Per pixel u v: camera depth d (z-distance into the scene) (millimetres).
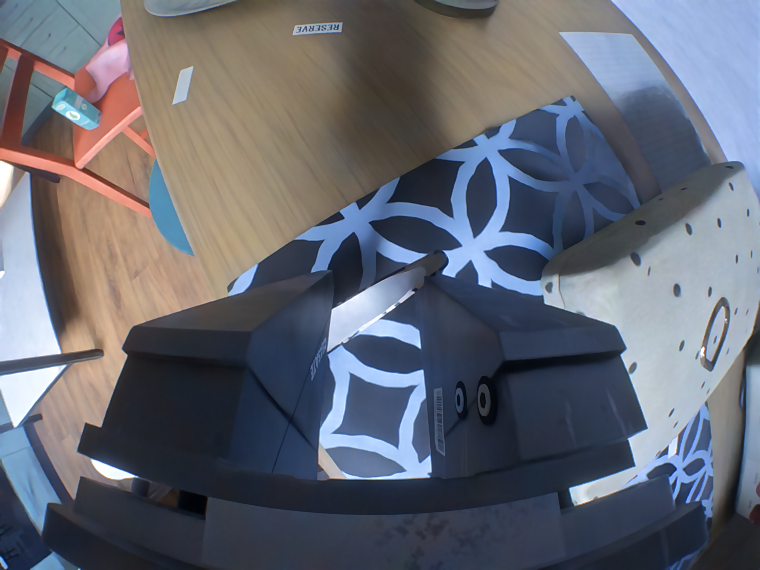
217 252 146
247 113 150
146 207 709
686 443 144
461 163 149
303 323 76
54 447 998
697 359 105
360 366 144
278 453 51
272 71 151
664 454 143
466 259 147
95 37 880
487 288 82
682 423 124
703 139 158
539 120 152
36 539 562
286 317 61
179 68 151
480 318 50
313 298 89
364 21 154
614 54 158
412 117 151
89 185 483
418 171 148
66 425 1010
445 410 73
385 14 155
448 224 147
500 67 154
